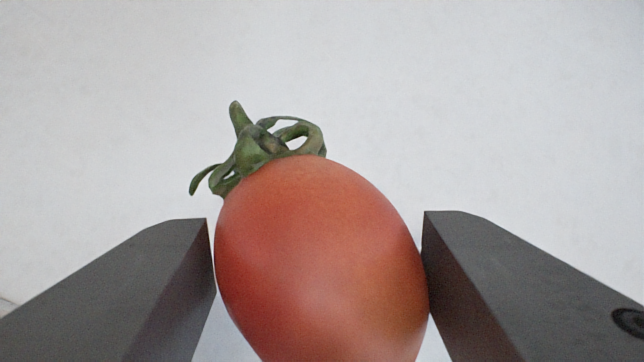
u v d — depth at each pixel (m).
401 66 0.201
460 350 0.079
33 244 0.178
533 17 0.210
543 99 0.203
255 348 0.087
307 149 0.110
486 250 0.083
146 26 0.198
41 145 0.185
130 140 0.188
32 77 0.190
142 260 0.082
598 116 0.203
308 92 0.196
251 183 0.095
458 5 0.209
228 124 0.192
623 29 0.212
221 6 0.202
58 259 0.177
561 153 0.198
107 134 0.188
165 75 0.194
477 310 0.070
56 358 0.057
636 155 0.200
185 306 0.083
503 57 0.205
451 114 0.199
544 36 0.209
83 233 0.180
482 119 0.199
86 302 0.069
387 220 0.091
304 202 0.086
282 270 0.080
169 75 0.194
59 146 0.186
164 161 0.187
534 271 0.075
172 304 0.076
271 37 0.200
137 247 0.087
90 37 0.195
